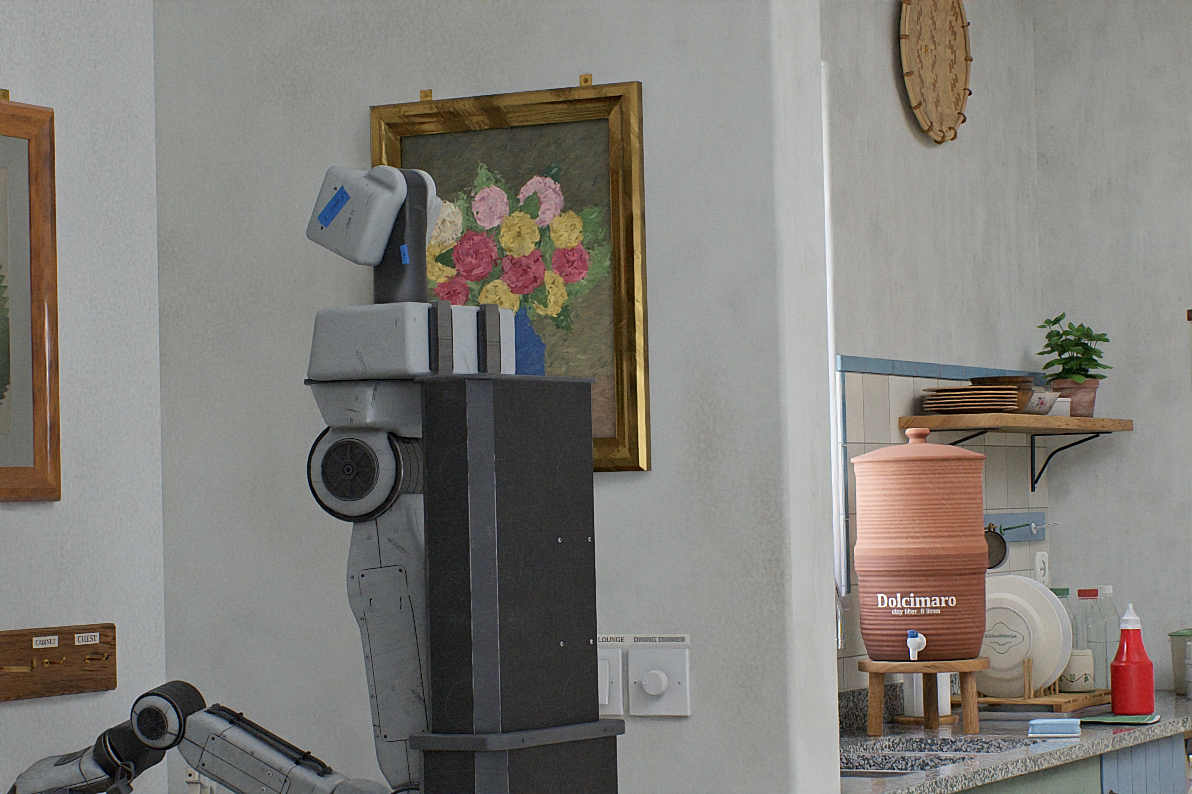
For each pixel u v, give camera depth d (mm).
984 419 6674
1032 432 7410
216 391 4250
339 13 4172
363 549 3454
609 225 3970
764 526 3870
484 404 3285
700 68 3923
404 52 4124
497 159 4047
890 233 6785
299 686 4178
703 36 3922
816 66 3988
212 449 4251
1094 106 7625
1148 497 7542
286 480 4195
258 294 4222
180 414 4276
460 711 3280
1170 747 6552
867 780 5240
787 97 3899
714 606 3899
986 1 7403
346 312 3394
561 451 3389
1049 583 7633
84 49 4166
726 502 3894
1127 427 7480
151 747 3551
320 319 3414
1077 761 5997
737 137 3898
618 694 3948
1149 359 7548
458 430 3287
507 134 4041
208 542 4251
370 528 3453
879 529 6209
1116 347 7587
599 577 3974
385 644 3450
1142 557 7546
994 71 7435
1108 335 7597
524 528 3325
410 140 4108
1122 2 7598
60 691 4036
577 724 3384
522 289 4026
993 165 7403
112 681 4138
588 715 3412
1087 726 6355
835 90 6534
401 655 3444
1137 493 7555
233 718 3535
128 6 4260
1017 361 7504
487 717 3272
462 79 4082
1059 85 7668
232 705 4227
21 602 3999
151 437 4270
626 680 3953
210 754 3522
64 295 4105
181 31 4289
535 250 4018
